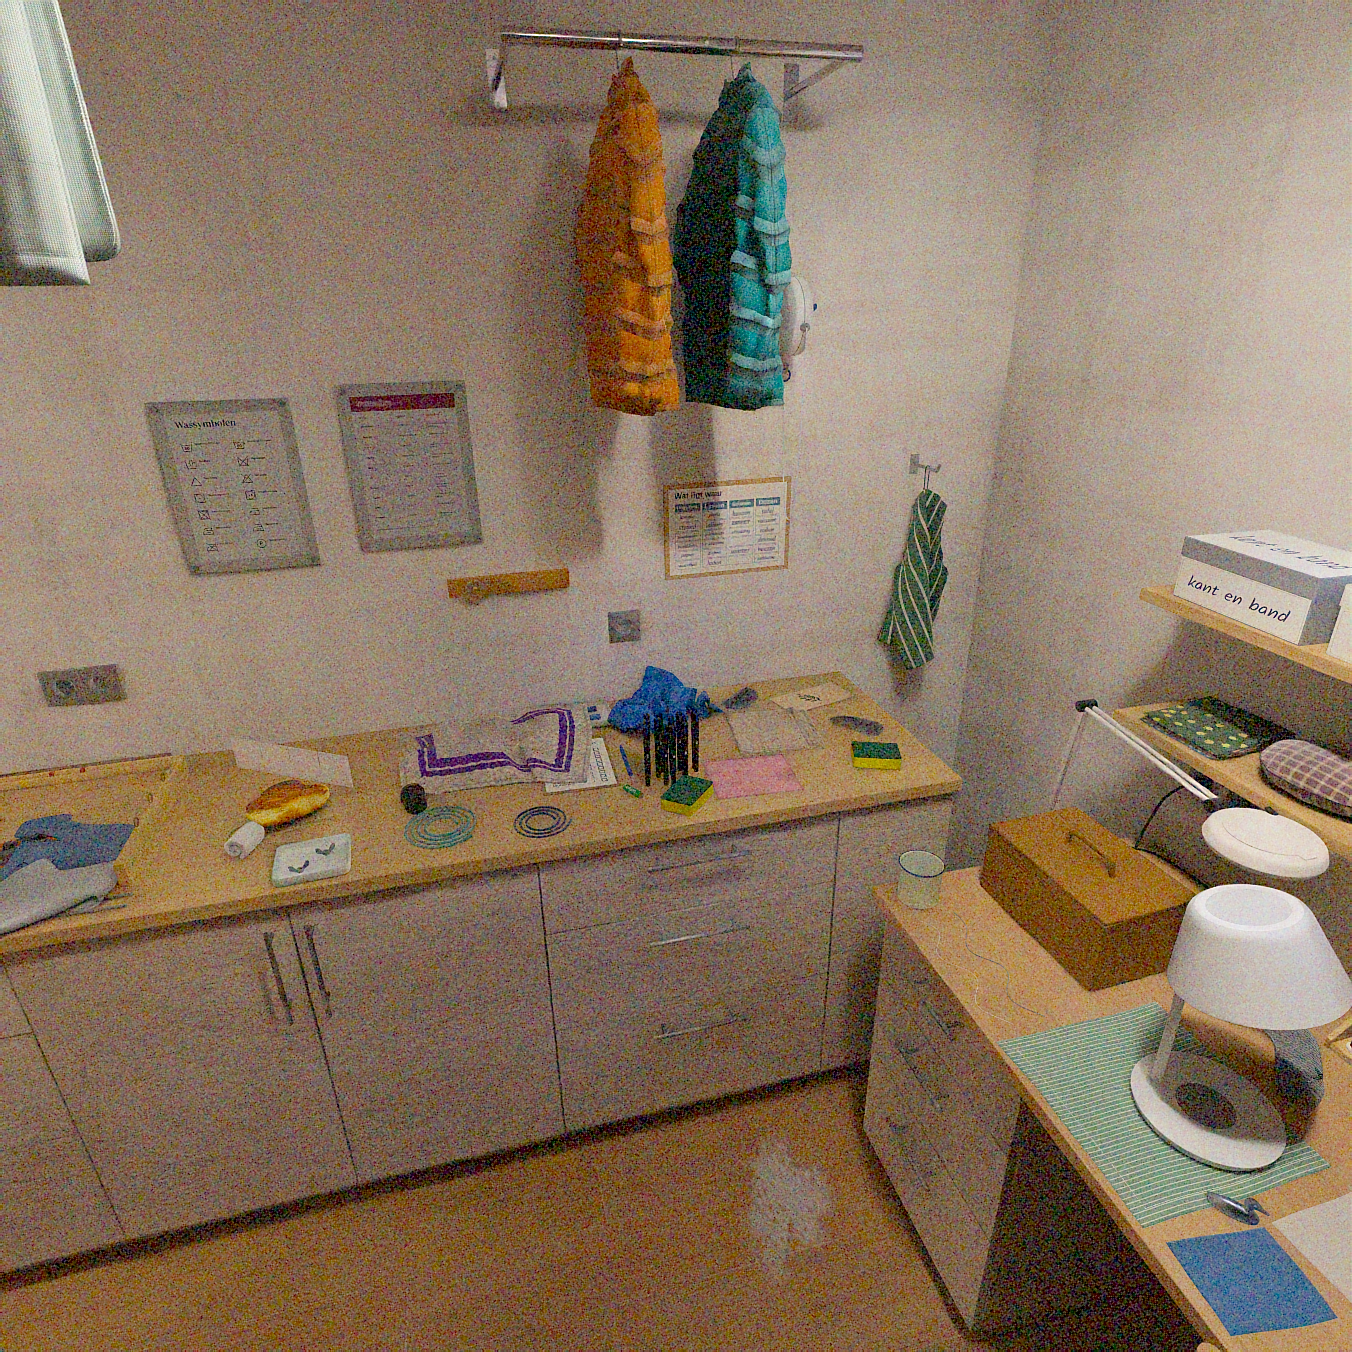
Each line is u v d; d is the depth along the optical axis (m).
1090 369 1.788
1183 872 1.679
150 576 1.741
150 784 1.788
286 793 1.640
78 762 1.853
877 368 1.965
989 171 1.852
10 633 1.716
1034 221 1.898
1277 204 1.354
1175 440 1.600
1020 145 1.847
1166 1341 1.572
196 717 1.880
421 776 1.726
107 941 1.417
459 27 1.513
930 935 1.526
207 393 1.638
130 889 1.458
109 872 1.475
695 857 1.668
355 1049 1.640
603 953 1.705
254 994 1.532
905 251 1.874
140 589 1.746
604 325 1.582
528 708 2.041
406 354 1.700
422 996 1.631
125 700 1.826
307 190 1.551
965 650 2.354
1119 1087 1.221
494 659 2.007
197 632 1.809
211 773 1.826
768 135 1.270
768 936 1.804
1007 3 1.728
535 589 1.950
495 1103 1.792
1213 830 1.213
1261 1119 1.150
